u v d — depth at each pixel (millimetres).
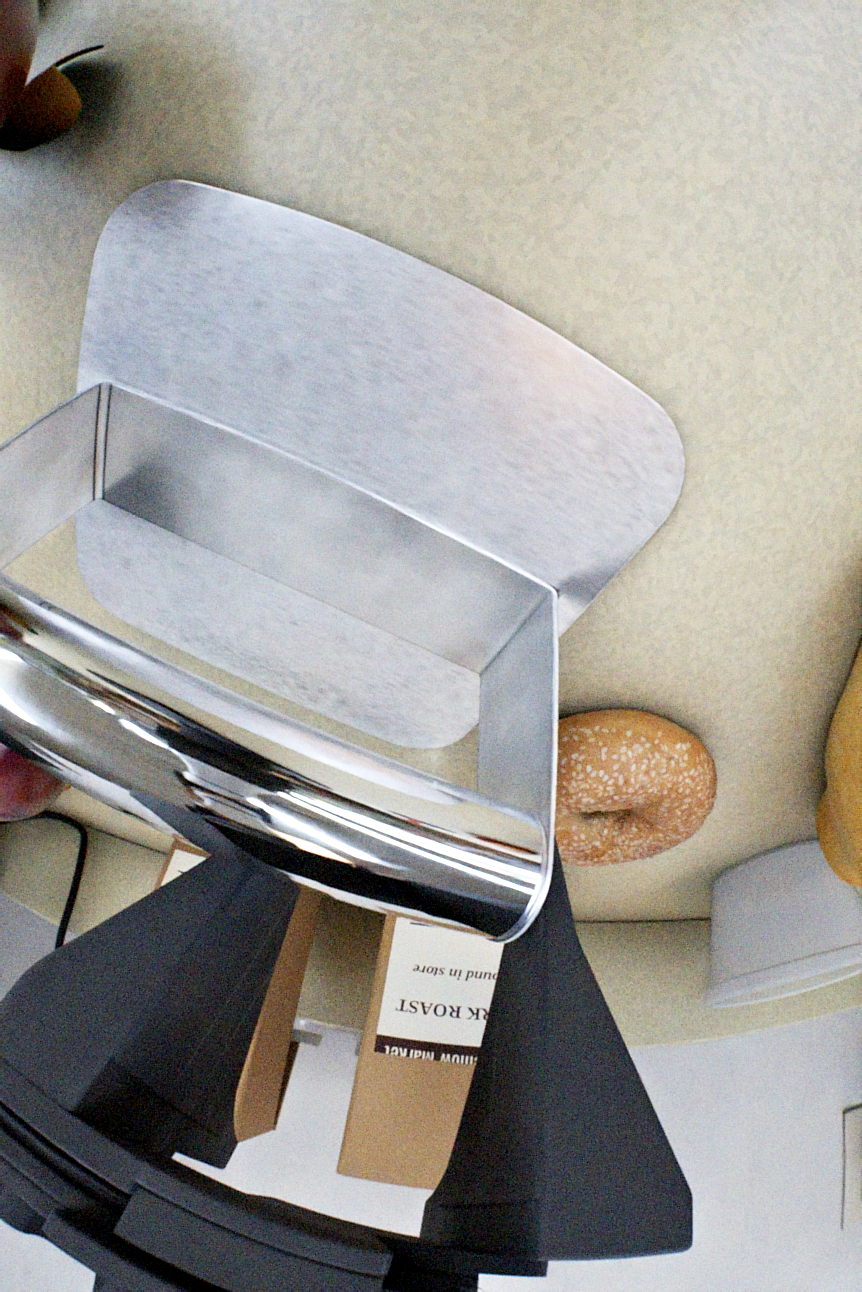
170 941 54
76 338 84
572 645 136
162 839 322
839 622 115
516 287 76
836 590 108
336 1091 240
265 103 50
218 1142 67
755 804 186
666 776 136
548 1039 51
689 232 62
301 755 65
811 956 267
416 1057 160
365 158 60
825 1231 96
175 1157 181
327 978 285
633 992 273
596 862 176
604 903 286
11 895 289
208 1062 60
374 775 69
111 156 53
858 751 115
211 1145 64
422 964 192
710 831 206
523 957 73
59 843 337
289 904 90
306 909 235
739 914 305
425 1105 143
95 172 55
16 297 74
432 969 190
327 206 67
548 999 57
